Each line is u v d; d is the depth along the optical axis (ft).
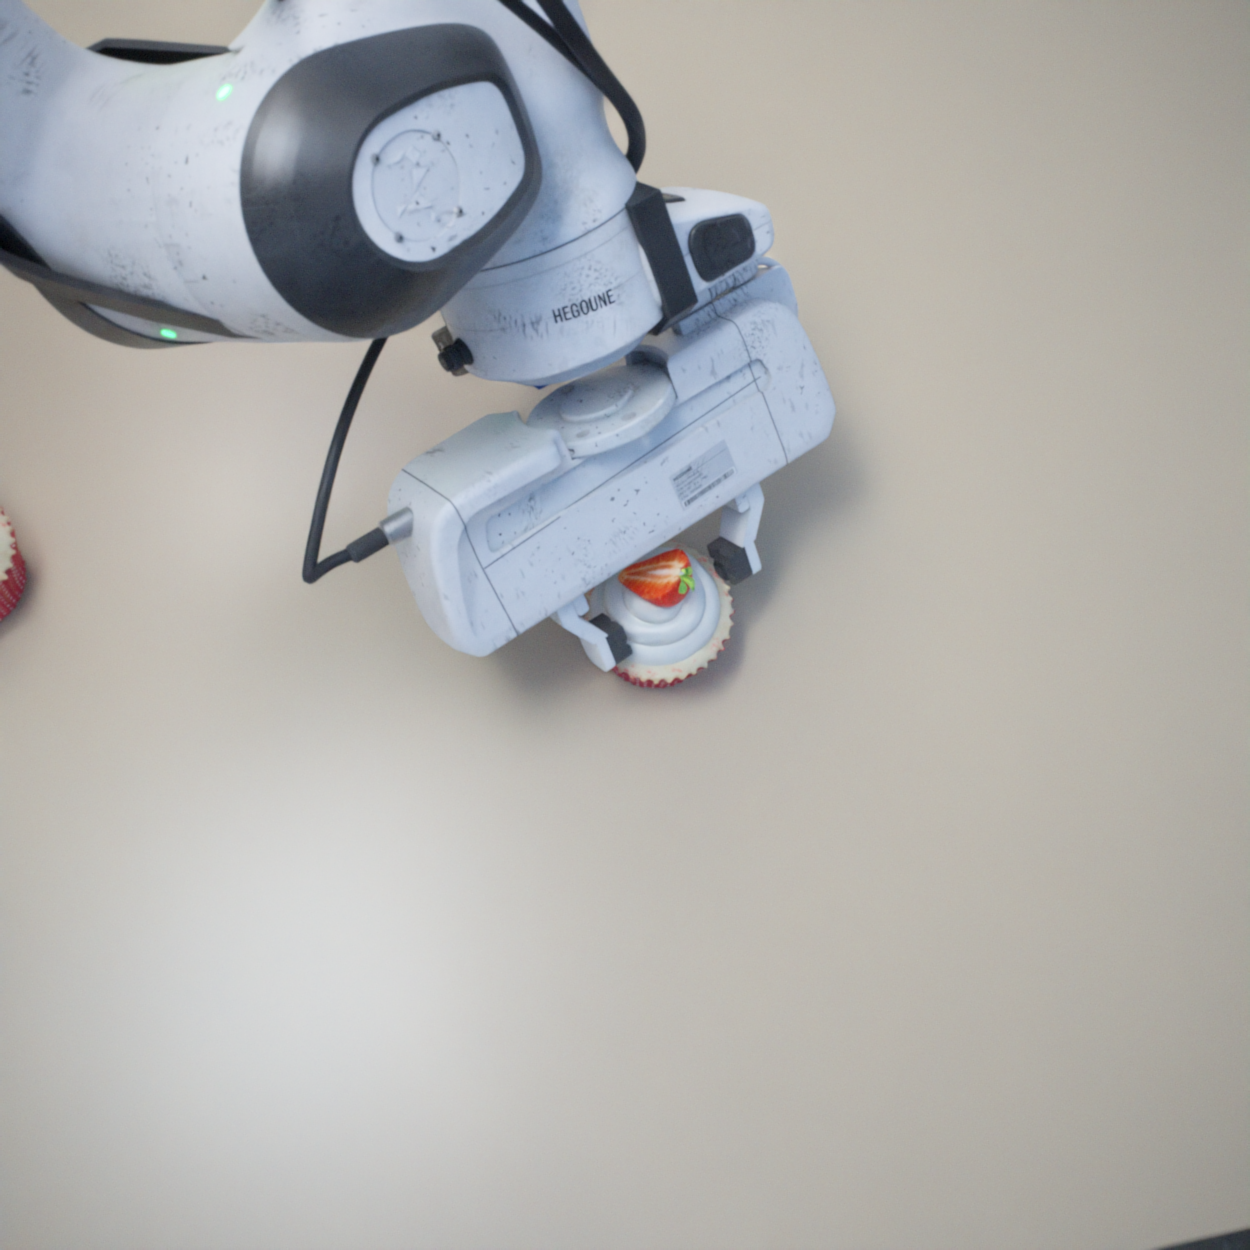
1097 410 2.430
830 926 2.105
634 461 1.911
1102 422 2.422
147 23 2.622
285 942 2.059
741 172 2.565
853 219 2.541
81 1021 2.007
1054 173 2.599
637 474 1.911
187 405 2.351
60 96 1.536
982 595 2.300
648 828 2.143
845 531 2.328
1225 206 2.593
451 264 1.441
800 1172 1.983
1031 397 2.432
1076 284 2.517
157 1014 2.016
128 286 1.534
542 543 1.866
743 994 2.065
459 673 2.213
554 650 2.233
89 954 2.040
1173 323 2.498
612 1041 2.033
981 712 2.231
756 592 2.283
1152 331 2.490
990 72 2.674
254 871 2.093
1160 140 2.638
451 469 1.812
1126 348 2.476
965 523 2.343
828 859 2.139
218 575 2.250
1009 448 2.396
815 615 2.274
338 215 1.350
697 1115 2.004
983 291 2.502
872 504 2.347
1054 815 2.179
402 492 1.838
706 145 2.582
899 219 2.546
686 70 2.640
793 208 2.543
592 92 1.628
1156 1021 2.078
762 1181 1.977
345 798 2.137
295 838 2.112
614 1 2.690
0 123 1.486
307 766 2.151
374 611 2.242
